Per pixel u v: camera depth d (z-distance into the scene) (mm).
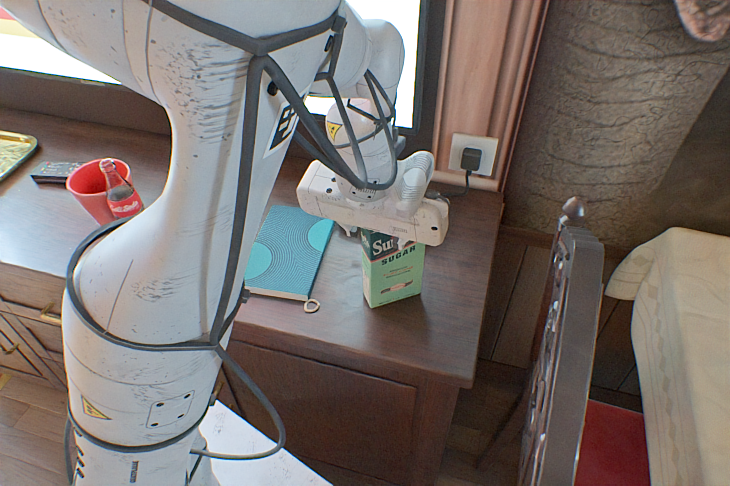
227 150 171
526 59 821
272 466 722
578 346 447
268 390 1002
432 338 782
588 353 443
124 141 1160
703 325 728
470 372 741
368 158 538
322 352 831
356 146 279
